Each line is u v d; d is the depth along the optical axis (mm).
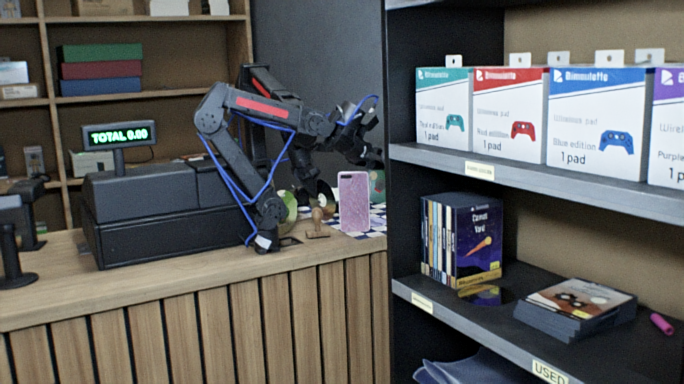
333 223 1655
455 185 1430
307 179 1653
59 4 2769
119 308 1234
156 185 1393
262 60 2872
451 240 1301
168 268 1349
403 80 1309
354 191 1543
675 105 791
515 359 1432
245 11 2860
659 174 825
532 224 1427
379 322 1564
